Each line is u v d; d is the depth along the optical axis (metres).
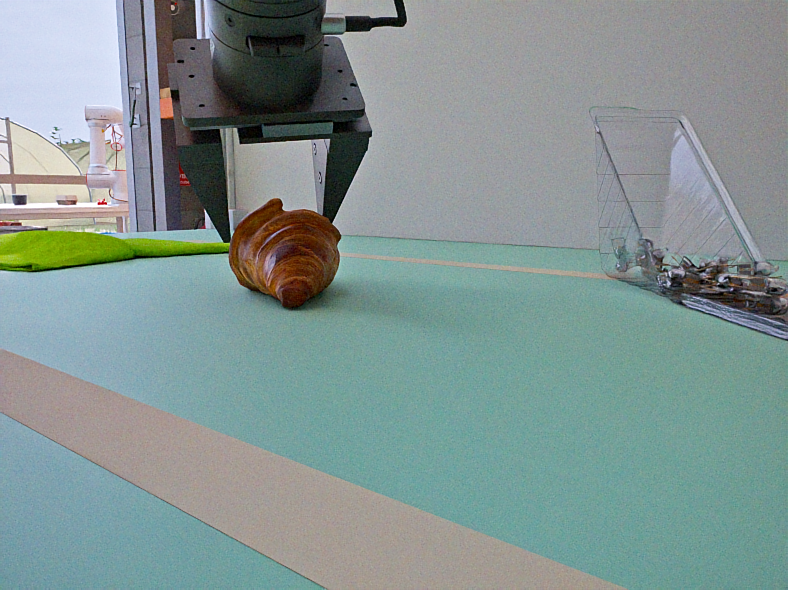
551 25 0.745
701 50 0.650
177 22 3.002
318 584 0.107
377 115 0.923
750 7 0.618
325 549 0.117
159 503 0.135
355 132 0.375
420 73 0.867
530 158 0.782
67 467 0.152
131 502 0.135
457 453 0.161
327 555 0.115
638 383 0.221
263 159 1.090
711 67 0.646
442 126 0.856
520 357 0.255
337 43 0.397
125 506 0.133
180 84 0.351
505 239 0.818
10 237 0.646
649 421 0.184
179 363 0.245
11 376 0.226
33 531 0.123
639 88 0.692
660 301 0.389
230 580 0.108
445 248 0.759
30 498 0.137
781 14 0.603
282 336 0.292
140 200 3.054
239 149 1.126
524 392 0.210
